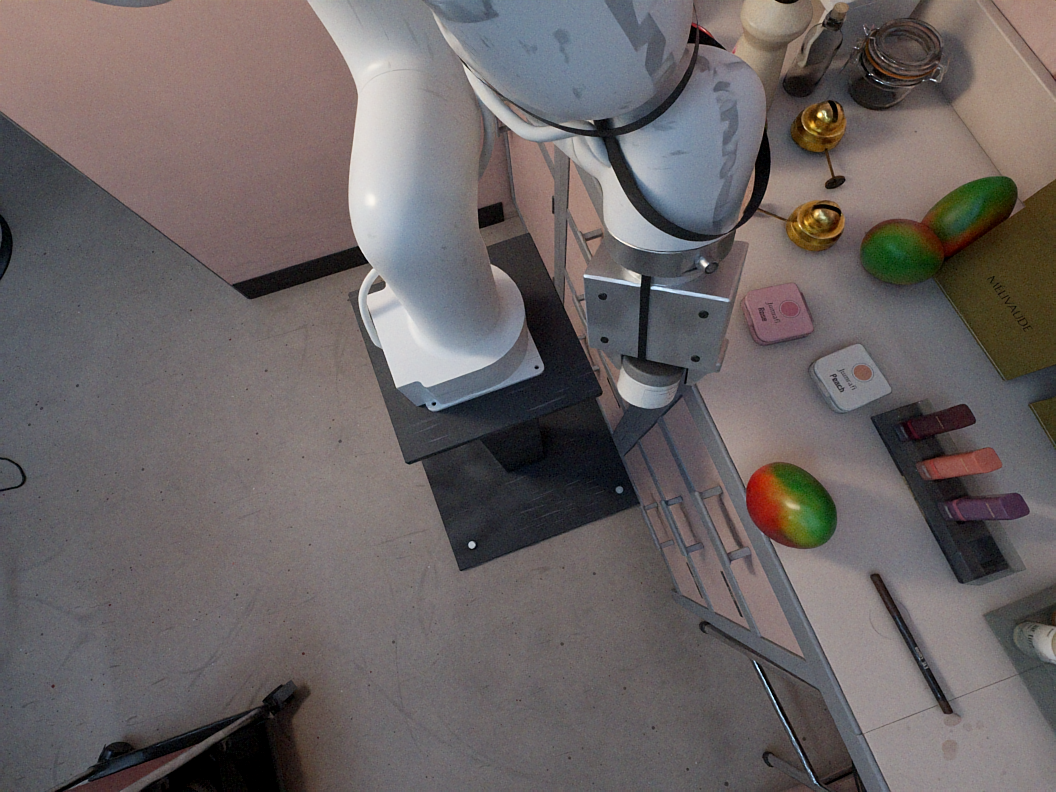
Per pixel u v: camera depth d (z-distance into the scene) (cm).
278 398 141.6
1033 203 44.5
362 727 120.5
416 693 122.0
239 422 140.1
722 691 120.4
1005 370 53.4
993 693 46.7
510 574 128.3
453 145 31.8
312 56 90.2
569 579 127.6
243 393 142.2
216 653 125.4
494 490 132.4
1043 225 44.5
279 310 148.3
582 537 130.1
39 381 144.7
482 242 37.6
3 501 136.3
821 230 55.5
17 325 149.3
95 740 121.2
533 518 130.4
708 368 37.0
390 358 49.2
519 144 108.7
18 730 122.2
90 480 137.1
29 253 155.3
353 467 136.1
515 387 55.9
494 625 125.4
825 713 118.7
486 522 130.4
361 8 29.7
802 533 43.5
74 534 133.6
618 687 121.2
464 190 32.3
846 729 47.9
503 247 60.3
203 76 87.4
